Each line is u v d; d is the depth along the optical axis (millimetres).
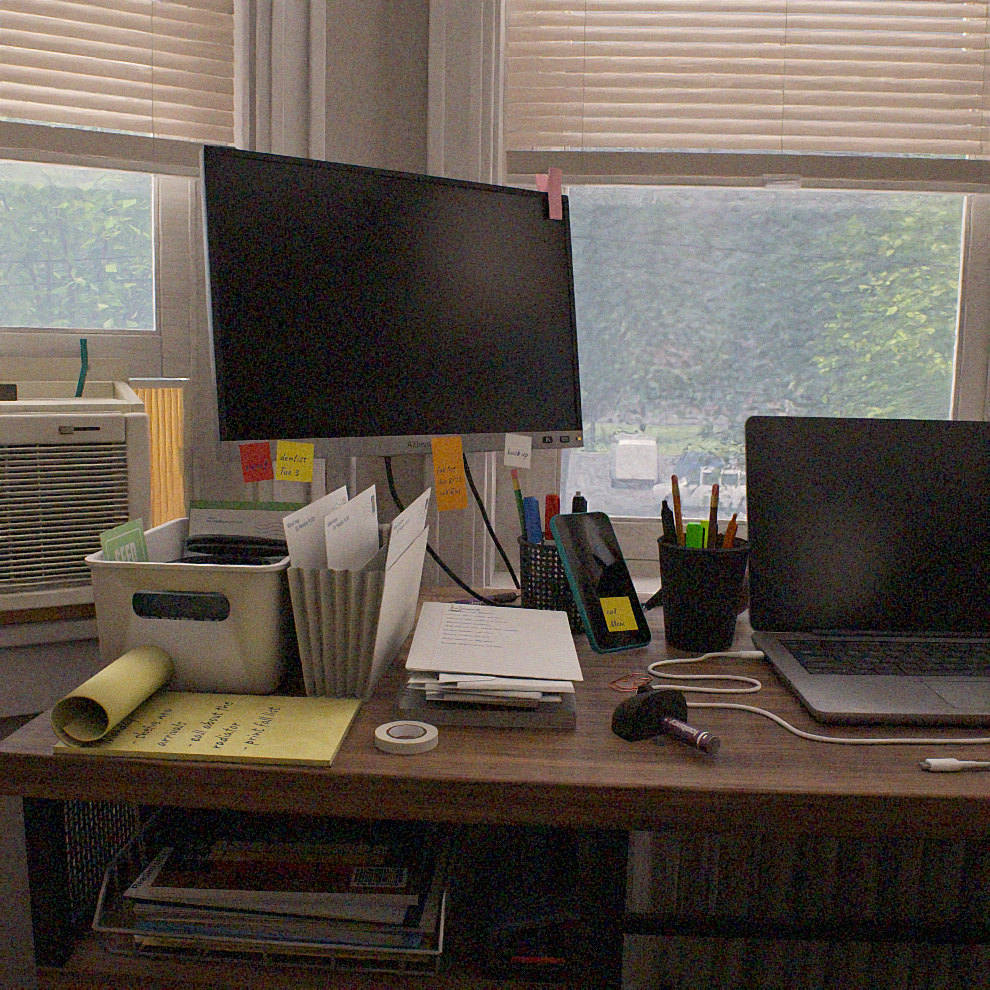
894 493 1016
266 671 812
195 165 1281
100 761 680
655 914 1253
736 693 846
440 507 1036
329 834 841
